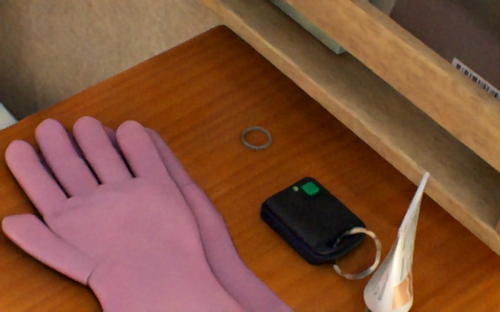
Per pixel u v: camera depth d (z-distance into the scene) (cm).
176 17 85.7
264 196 64.0
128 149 64.1
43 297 58.0
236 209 63.2
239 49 72.5
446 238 63.0
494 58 55.3
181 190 63.2
